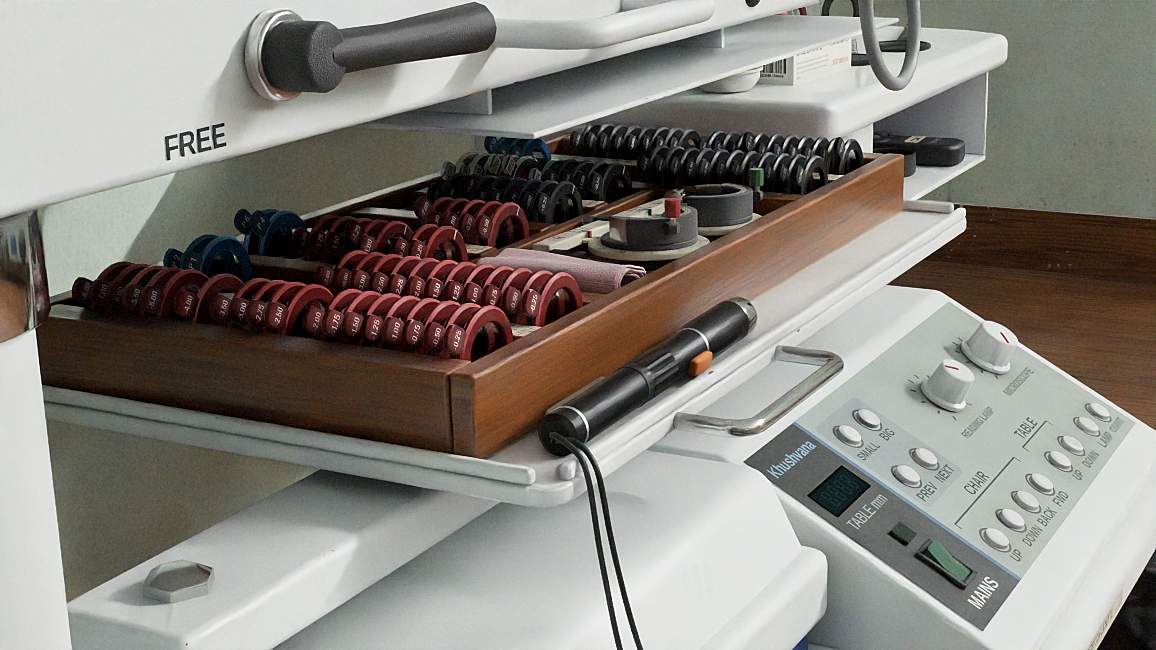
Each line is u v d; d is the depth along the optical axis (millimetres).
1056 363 2947
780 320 801
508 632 621
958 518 839
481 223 815
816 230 895
